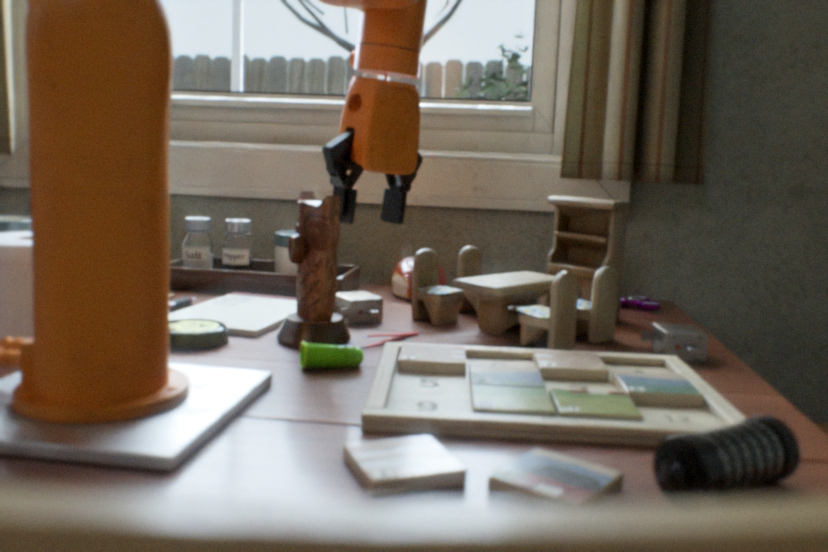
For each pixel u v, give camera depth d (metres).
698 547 0.141
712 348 0.890
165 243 0.590
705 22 1.129
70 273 0.548
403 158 0.938
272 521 0.138
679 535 0.140
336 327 0.832
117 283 0.556
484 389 0.644
